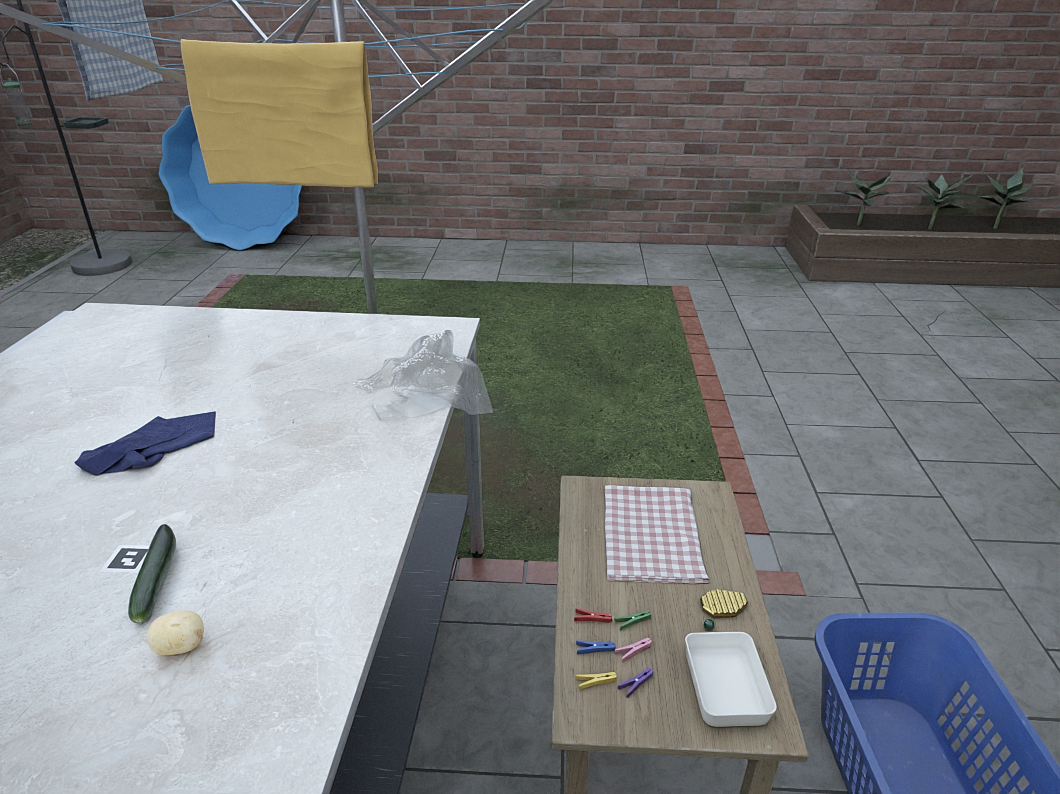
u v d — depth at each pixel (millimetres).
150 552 1143
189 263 4622
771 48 4345
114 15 2439
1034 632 2132
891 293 4287
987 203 4749
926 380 3404
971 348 3687
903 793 1711
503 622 2149
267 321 1953
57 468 1390
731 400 3234
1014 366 3528
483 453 2876
